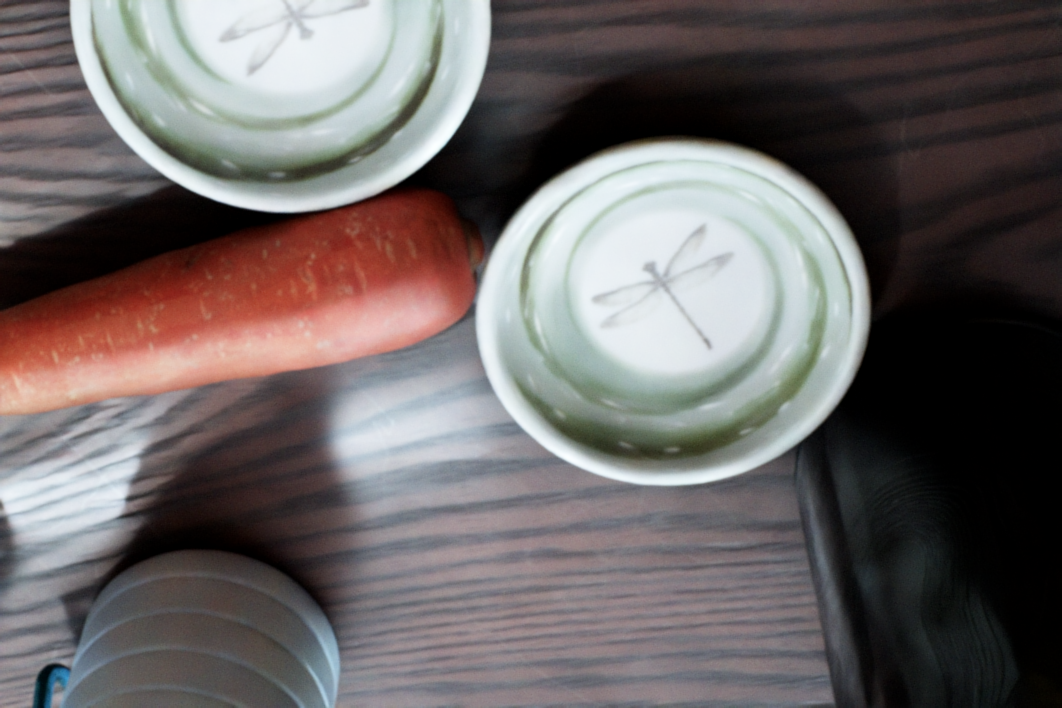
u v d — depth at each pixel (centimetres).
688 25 47.4
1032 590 40.6
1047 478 43.8
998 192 49.1
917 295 50.7
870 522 45.9
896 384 49.0
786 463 53.5
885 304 50.9
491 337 49.4
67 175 50.4
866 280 48.0
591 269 50.0
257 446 54.2
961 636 40.5
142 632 52.5
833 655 45.8
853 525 46.6
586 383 51.4
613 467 51.2
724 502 54.3
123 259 51.5
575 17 47.5
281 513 55.3
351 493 54.8
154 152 47.4
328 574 56.3
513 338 50.2
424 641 57.3
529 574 55.9
